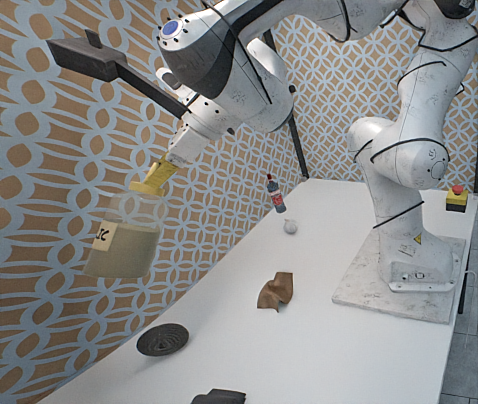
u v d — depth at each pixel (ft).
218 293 2.349
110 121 1.759
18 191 1.532
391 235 2.126
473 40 1.673
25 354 1.644
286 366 1.880
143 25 1.873
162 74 1.434
